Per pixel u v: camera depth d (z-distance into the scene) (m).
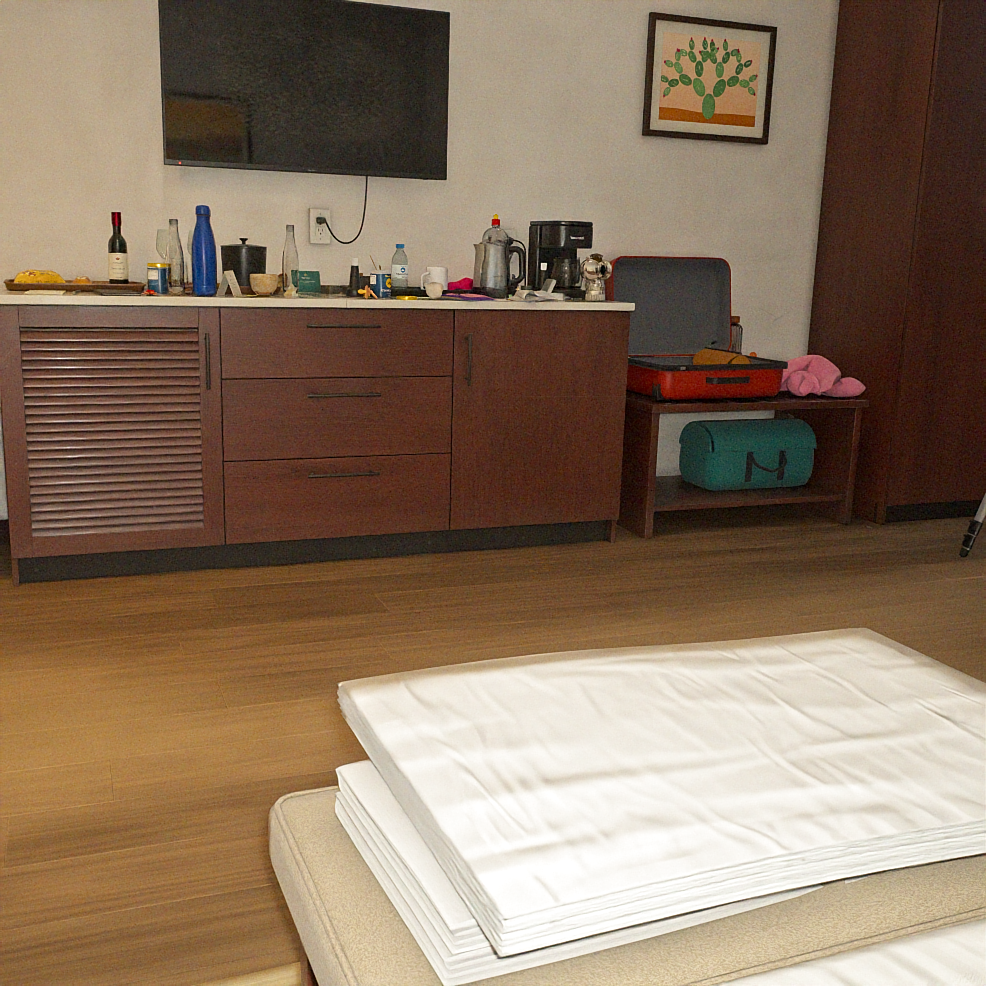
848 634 1.372
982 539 4.163
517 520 3.768
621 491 4.151
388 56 3.753
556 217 4.175
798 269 4.611
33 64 3.444
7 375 3.096
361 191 3.892
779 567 3.698
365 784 1.017
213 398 3.314
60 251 3.585
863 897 0.955
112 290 3.293
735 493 4.269
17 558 3.229
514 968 0.843
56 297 3.086
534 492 3.768
